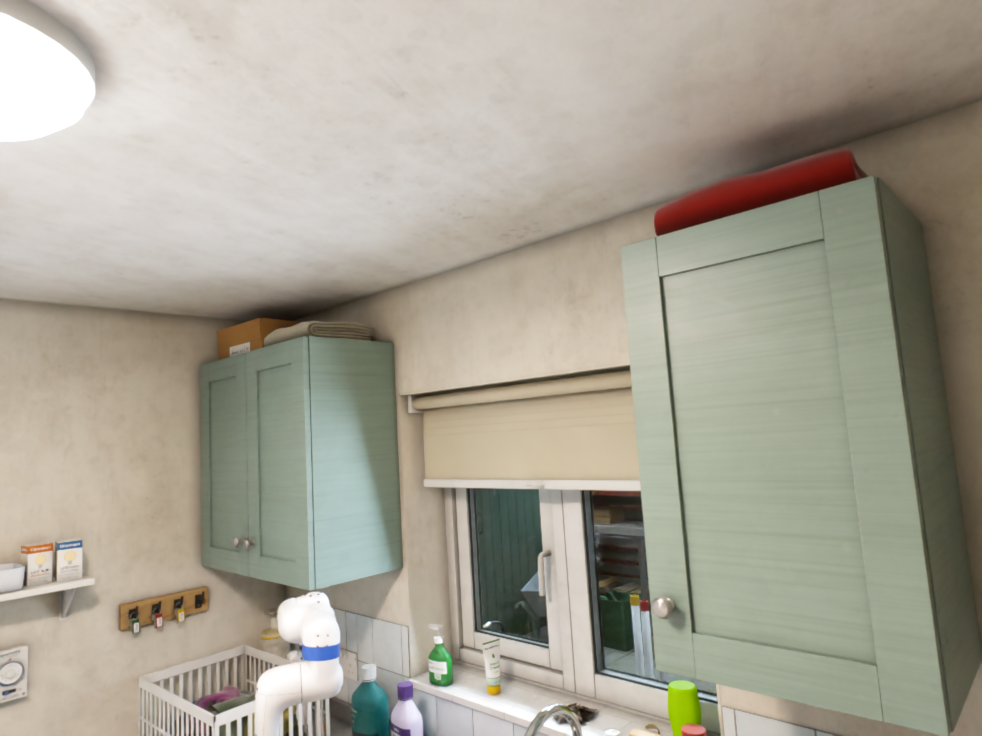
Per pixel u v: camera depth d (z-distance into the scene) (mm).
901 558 815
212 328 2394
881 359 840
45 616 1916
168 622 2161
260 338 2137
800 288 920
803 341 914
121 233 1427
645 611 2903
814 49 872
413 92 919
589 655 1718
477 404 1912
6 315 1936
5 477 1887
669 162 1219
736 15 788
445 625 2072
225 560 2121
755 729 1245
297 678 1309
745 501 961
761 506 945
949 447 1024
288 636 1433
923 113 1080
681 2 758
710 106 1012
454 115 992
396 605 2019
